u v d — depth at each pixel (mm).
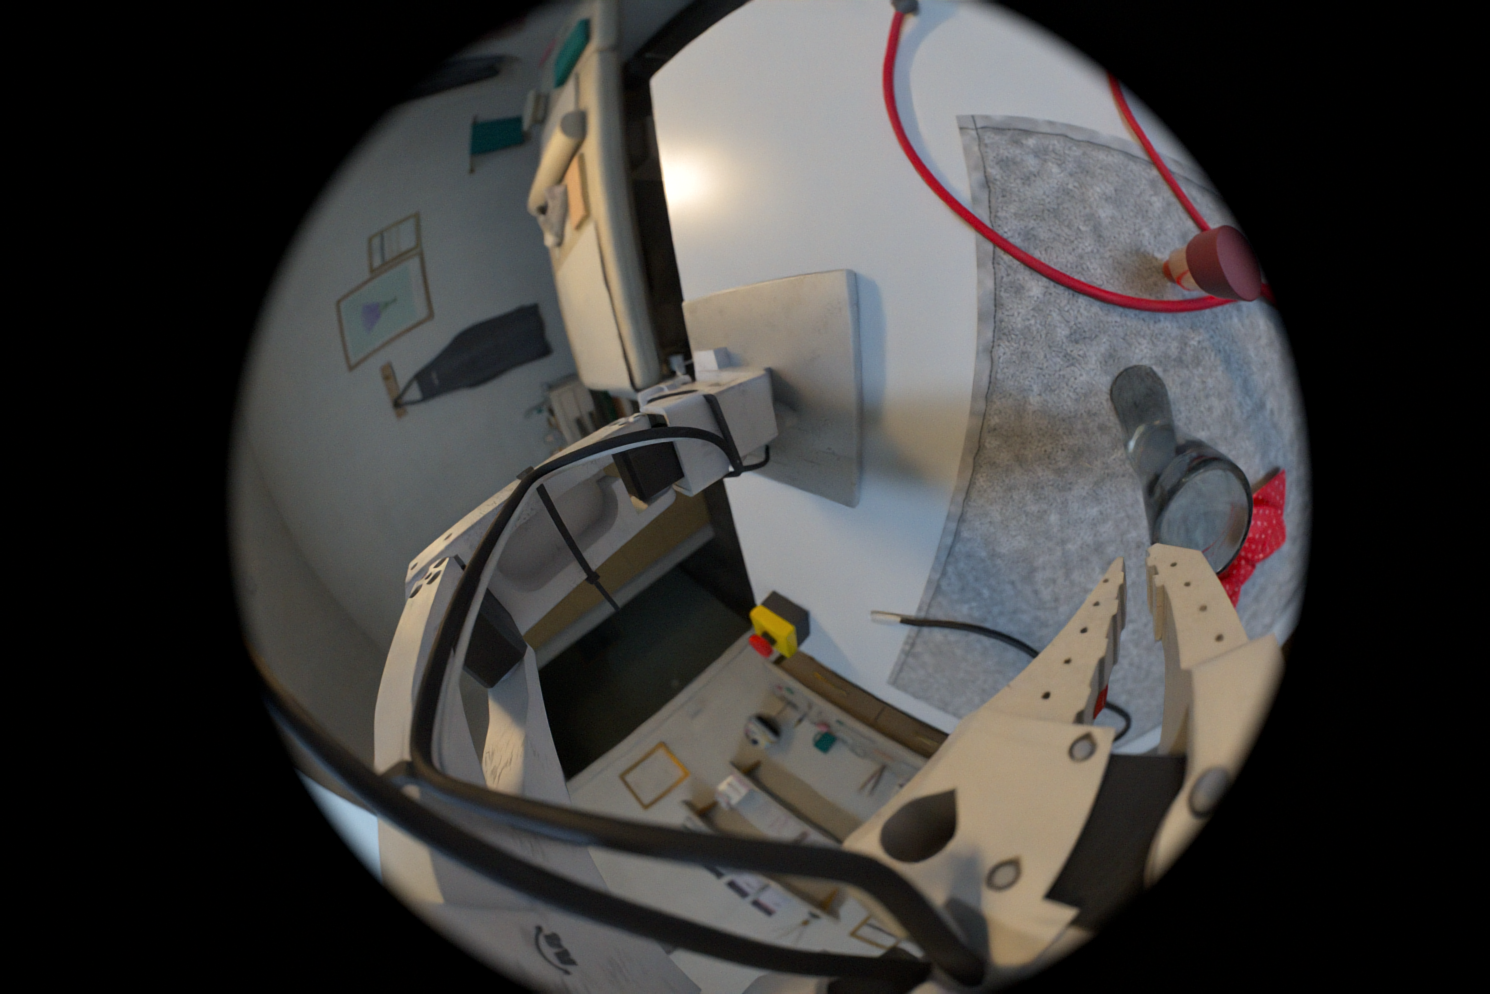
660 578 3971
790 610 420
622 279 566
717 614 3429
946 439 173
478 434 1205
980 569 192
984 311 114
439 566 58
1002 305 105
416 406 849
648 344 687
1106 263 52
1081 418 101
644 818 880
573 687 2644
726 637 3165
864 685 427
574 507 131
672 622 3377
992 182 67
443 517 1127
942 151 72
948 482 186
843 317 165
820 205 135
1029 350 107
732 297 211
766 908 466
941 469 185
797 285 171
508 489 100
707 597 3647
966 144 59
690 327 261
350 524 585
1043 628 166
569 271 681
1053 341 95
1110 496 101
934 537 215
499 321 1046
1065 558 137
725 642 3114
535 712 62
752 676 1554
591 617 1991
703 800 987
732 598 3400
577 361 1008
